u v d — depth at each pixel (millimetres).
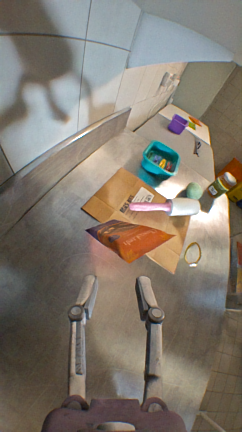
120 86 352
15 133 174
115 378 175
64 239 287
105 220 331
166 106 1188
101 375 174
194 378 193
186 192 452
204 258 360
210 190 504
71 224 308
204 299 297
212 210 478
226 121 1637
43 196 322
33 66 129
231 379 769
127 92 417
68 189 351
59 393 141
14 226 267
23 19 77
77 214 324
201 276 328
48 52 130
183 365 207
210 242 396
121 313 242
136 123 784
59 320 208
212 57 202
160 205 359
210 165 780
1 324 174
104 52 208
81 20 124
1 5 53
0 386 119
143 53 259
